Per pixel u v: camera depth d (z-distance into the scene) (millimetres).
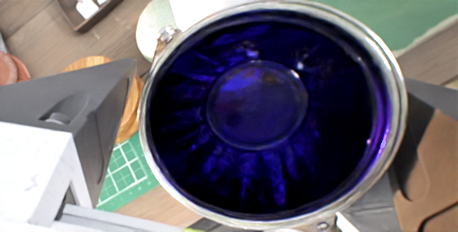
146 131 117
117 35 415
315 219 98
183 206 322
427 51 291
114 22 422
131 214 340
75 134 66
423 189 83
